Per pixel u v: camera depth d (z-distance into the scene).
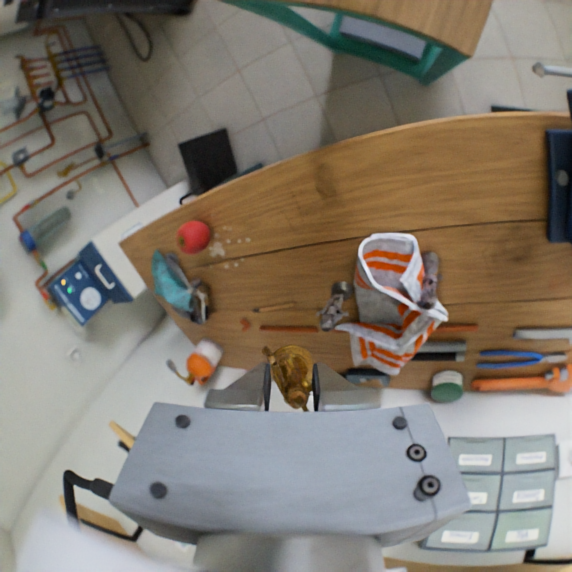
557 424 0.303
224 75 0.981
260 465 0.073
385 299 0.412
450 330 0.409
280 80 0.927
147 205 1.060
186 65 0.980
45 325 0.983
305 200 0.388
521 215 0.243
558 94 0.385
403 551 0.295
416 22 0.175
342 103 0.911
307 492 0.064
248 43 0.825
